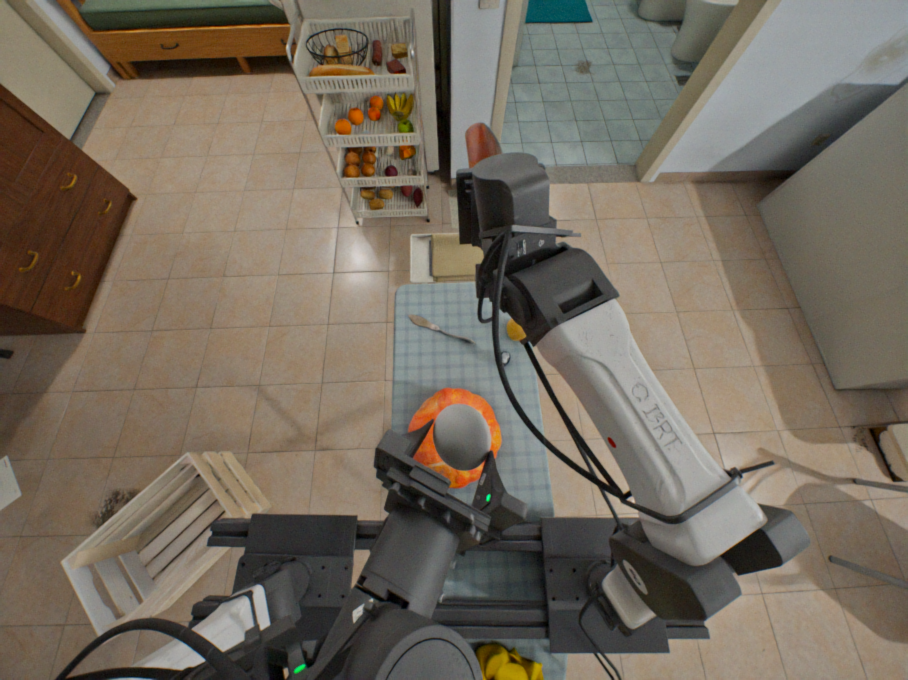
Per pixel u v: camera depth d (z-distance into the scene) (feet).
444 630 0.492
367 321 5.588
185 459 3.994
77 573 3.592
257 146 7.078
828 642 4.007
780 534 0.673
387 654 0.450
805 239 5.585
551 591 1.776
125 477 4.700
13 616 4.098
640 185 6.676
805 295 5.594
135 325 5.562
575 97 7.646
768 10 4.010
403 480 0.760
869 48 4.458
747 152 6.088
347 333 5.509
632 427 0.759
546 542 1.888
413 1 4.000
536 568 1.968
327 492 4.637
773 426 4.957
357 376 5.243
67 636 4.029
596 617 1.759
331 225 6.314
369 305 5.696
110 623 3.469
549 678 1.782
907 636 4.018
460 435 1.062
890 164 4.462
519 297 0.895
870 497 4.599
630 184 6.686
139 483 4.672
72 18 6.745
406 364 2.428
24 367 5.293
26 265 4.686
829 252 5.225
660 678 3.895
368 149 5.483
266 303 5.712
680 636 1.743
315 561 1.826
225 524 1.936
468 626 1.769
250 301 5.726
